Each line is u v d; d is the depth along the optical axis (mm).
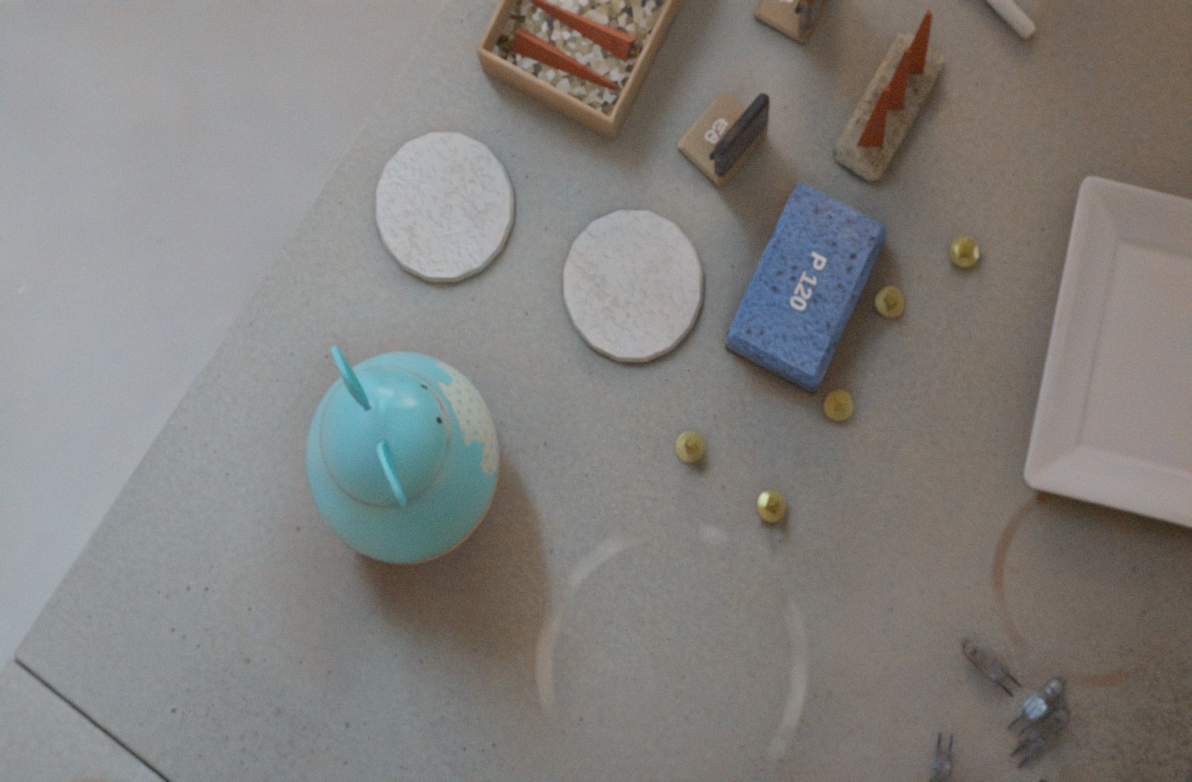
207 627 1201
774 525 1195
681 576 1193
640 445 1206
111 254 2120
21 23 2161
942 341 1207
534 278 1223
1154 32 1229
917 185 1222
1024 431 1197
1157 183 1215
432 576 1200
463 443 1118
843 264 1189
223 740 1191
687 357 1212
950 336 1207
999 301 1209
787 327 1185
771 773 1175
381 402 1064
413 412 1067
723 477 1201
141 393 2097
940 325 1209
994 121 1225
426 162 1230
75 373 2103
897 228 1218
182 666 1198
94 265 2119
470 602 1196
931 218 1218
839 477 1198
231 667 1197
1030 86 1227
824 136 1228
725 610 1189
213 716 1193
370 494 1074
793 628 1186
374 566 1202
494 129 1238
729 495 1199
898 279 1214
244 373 1222
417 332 1222
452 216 1224
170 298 2110
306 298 1228
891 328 1210
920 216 1219
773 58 1237
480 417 1137
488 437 1139
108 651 1201
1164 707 1171
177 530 1210
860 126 1218
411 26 2142
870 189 1222
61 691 1199
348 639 1196
